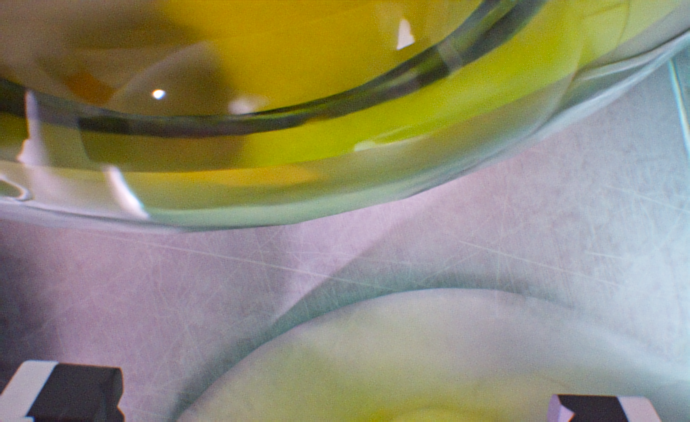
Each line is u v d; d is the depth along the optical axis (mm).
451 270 406
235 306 394
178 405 395
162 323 390
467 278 408
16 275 379
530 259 411
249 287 394
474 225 405
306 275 397
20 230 377
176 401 395
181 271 389
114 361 389
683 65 401
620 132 410
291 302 397
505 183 405
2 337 381
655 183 416
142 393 392
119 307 387
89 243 382
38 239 379
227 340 395
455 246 405
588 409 138
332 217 396
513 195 406
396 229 400
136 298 387
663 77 410
